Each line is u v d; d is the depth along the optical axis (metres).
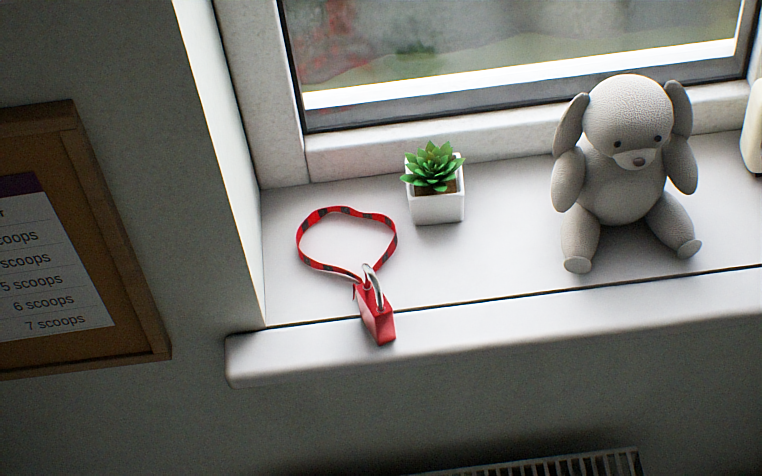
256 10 1.054
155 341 1.116
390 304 1.150
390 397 1.270
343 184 1.238
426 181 1.169
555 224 1.190
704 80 1.209
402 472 1.404
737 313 1.119
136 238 1.026
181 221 1.015
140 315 1.082
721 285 1.135
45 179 0.938
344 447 1.344
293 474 1.382
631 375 1.284
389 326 1.108
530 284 1.152
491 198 1.214
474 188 1.223
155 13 0.839
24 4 0.822
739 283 1.135
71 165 0.929
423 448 1.364
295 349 1.130
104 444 1.288
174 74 0.885
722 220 1.178
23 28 0.838
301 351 1.128
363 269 1.073
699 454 1.442
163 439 1.292
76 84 0.883
